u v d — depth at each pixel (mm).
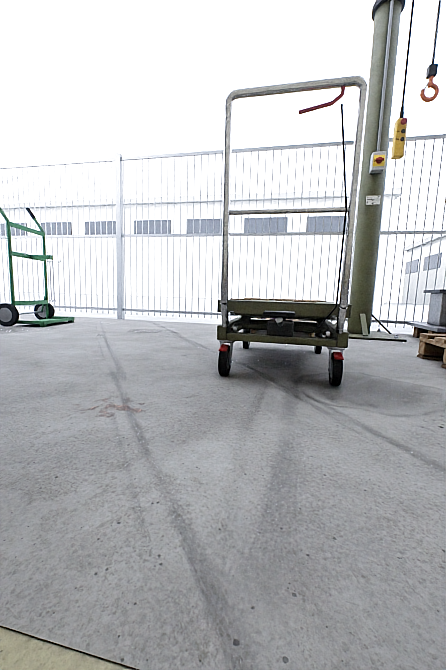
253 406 896
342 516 456
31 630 291
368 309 2621
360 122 919
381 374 1326
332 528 432
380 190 2491
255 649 281
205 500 482
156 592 332
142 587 337
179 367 1338
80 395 943
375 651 283
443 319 2410
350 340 2369
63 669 263
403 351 1938
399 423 806
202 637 290
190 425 754
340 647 285
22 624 296
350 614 315
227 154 1017
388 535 422
